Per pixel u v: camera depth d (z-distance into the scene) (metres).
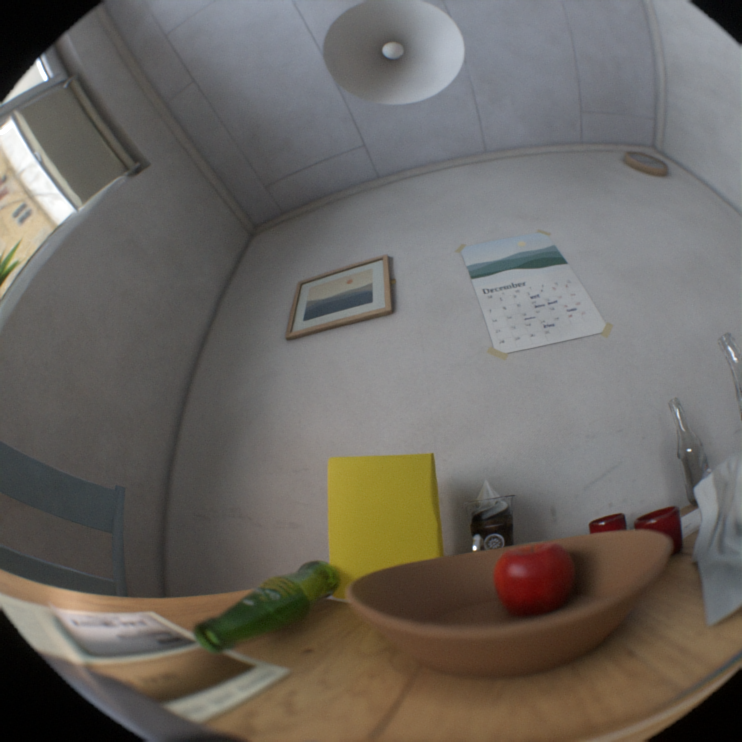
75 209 0.484
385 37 0.455
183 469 0.746
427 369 0.681
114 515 0.303
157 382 0.808
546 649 0.068
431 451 0.574
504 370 0.619
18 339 0.294
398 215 1.106
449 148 1.200
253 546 0.553
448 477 0.534
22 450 0.254
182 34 0.374
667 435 0.412
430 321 0.755
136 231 0.743
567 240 0.767
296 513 0.578
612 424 0.475
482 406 0.592
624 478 0.411
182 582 0.520
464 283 0.792
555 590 0.153
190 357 0.988
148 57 0.396
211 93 0.753
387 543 0.313
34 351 0.351
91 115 0.364
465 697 0.065
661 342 0.511
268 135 1.046
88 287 0.553
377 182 1.346
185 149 0.945
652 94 0.634
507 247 0.818
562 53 0.624
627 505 0.381
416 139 1.156
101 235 0.585
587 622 0.065
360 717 0.051
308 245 1.198
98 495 0.295
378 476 0.362
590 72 0.674
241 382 0.860
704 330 0.471
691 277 0.551
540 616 0.145
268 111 0.930
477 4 0.465
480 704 0.056
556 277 0.703
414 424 0.618
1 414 0.208
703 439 0.366
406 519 0.332
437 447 0.575
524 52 0.674
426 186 1.196
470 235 0.902
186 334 0.985
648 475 0.392
